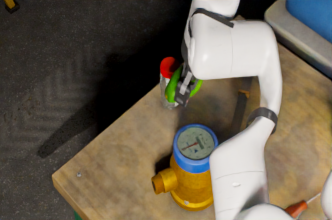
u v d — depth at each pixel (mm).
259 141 860
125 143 1331
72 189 1260
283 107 1388
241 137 852
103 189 1259
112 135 1345
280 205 1230
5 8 2886
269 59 898
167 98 1180
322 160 1297
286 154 1307
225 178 845
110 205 1235
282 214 774
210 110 1385
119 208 1230
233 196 834
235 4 921
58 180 1274
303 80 1438
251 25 904
